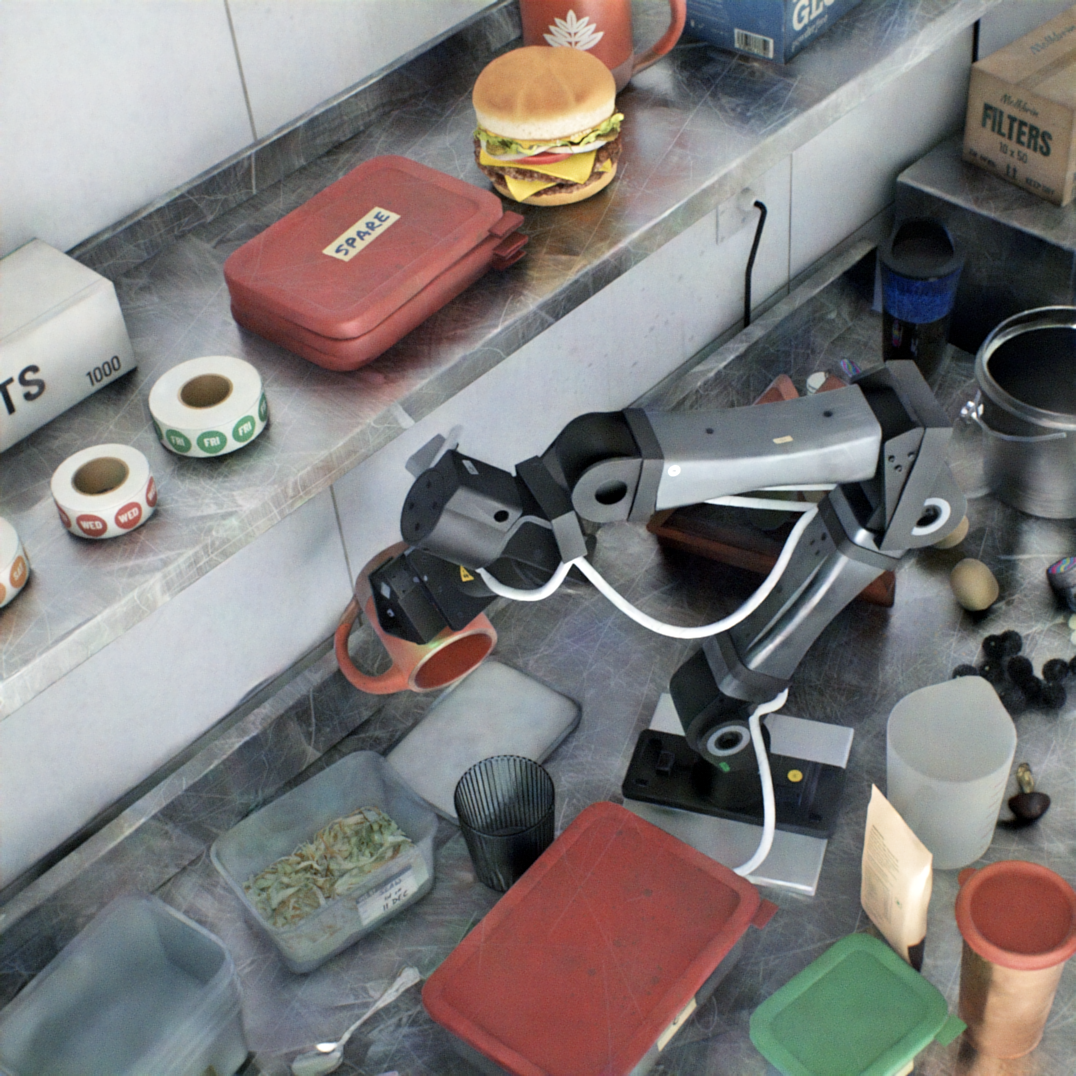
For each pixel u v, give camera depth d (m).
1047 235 1.938
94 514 1.084
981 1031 1.402
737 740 1.512
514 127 1.256
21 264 1.188
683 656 1.742
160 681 1.538
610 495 1.316
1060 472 1.778
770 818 1.438
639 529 1.869
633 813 1.523
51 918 1.507
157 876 1.587
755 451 1.306
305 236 1.240
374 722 1.713
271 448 1.146
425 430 1.651
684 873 1.479
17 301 1.159
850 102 1.412
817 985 1.397
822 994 1.391
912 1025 1.367
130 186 1.276
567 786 1.642
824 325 2.029
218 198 1.325
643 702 1.705
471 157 1.364
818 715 1.678
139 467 1.106
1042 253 1.951
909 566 1.803
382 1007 1.496
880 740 1.652
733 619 1.437
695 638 1.757
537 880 1.485
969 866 1.549
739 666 1.467
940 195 2.009
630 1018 1.389
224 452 1.144
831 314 2.029
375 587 1.427
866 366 2.025
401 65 1.402
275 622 1.617
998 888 1.352
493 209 1.242
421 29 1.417
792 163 1.906
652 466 1.285
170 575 1.085
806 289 1.985
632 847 1.501
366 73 1.395
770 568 1.801
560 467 1.349
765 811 1.441
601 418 1.314
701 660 1.527
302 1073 1.437
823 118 1.393
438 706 1.716
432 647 1.468
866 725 1.665
